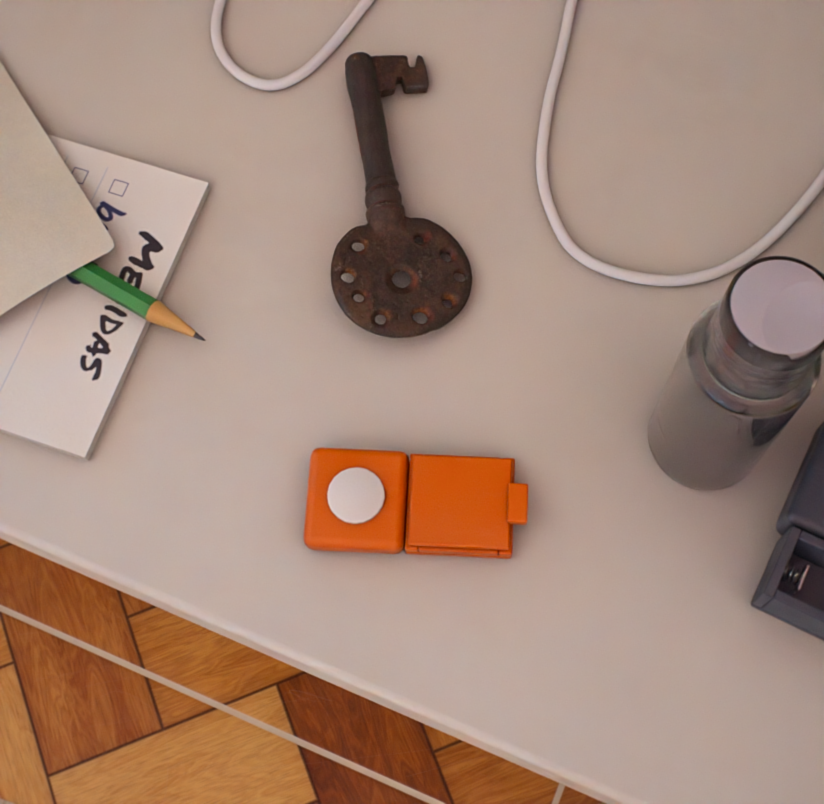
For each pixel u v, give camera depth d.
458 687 0.371
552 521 0.387
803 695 0.368
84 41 0.451
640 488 0.390
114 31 0.452
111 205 0.424
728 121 0.433
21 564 1.156
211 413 0.402
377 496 0.380
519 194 0.426
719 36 0.445
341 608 0.380
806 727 0.365
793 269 0.305
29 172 0.423
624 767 0.362
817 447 0.376
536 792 1.077
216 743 1.097
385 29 0.449
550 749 0.365
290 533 0.388
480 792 1.078
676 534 0.385
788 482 0.389
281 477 0.394
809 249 0.416
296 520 0.390
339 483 0.382
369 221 0.414
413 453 0.396
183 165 0.433
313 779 1.085
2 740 1.103
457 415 0.400
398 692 0.371
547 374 0.404
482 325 0.410
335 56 0.446
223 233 0.424
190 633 1.130
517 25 0.448
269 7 0.454
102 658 1.125
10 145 0.428
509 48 0.445
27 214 0.415
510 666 0.373
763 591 0.361
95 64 0.448
